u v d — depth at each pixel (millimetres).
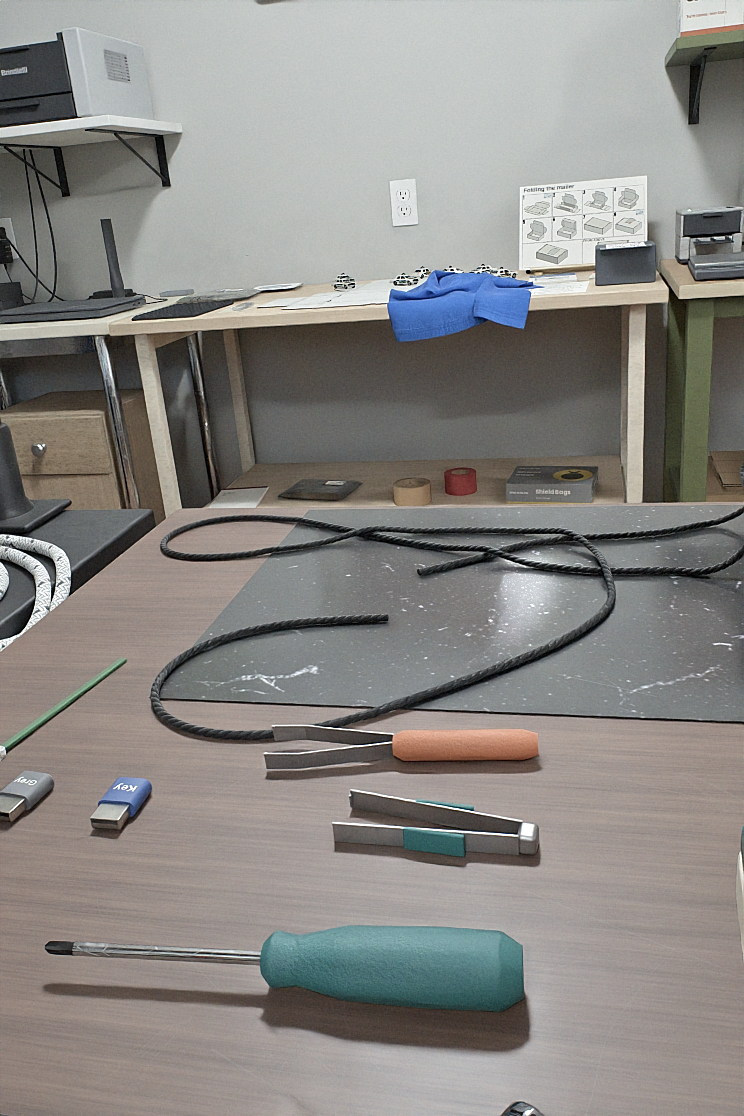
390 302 1928
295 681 447
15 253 2738
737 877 288
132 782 369
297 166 2476
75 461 2297
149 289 2693
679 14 1980
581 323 2464
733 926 281
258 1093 243
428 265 2496
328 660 465
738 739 372
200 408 2721
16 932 306
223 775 380
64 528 707
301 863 325
